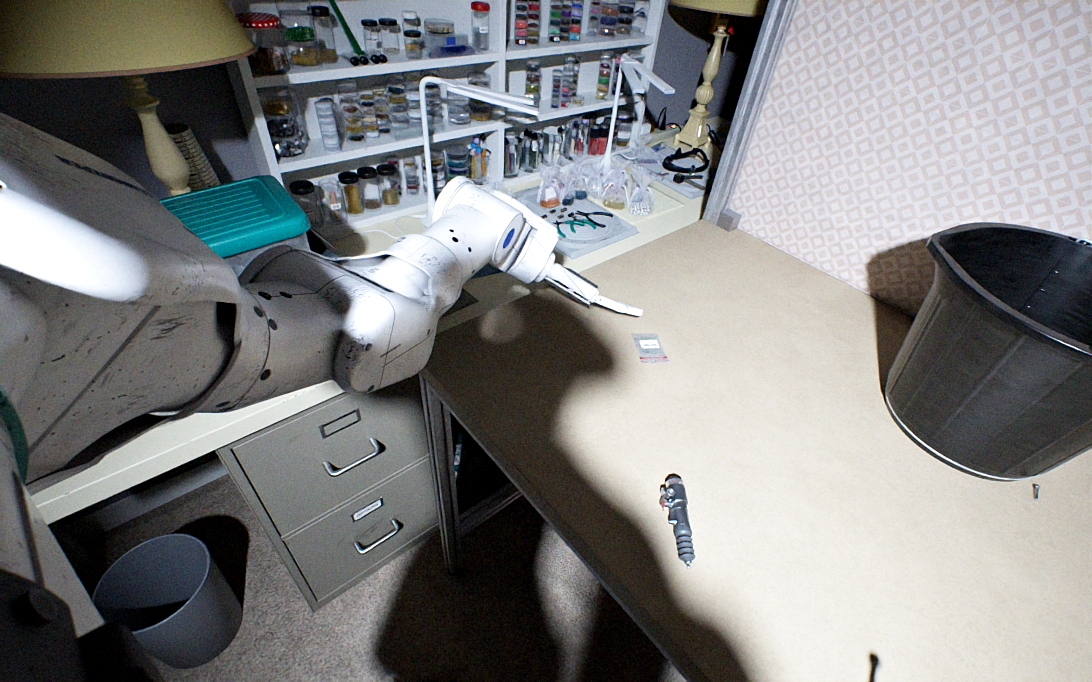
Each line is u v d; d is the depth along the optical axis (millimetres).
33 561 96
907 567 621
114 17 616
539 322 908
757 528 643
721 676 515
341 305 394
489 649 1240
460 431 1715
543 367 824
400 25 1140
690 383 826
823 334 955
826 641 549
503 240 644
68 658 79
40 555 98
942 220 922
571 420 747
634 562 596
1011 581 619
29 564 94
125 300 172
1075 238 742
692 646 534
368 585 1326
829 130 1004
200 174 971
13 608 74
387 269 504
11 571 86
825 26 941
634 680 1218
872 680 525
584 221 1312
